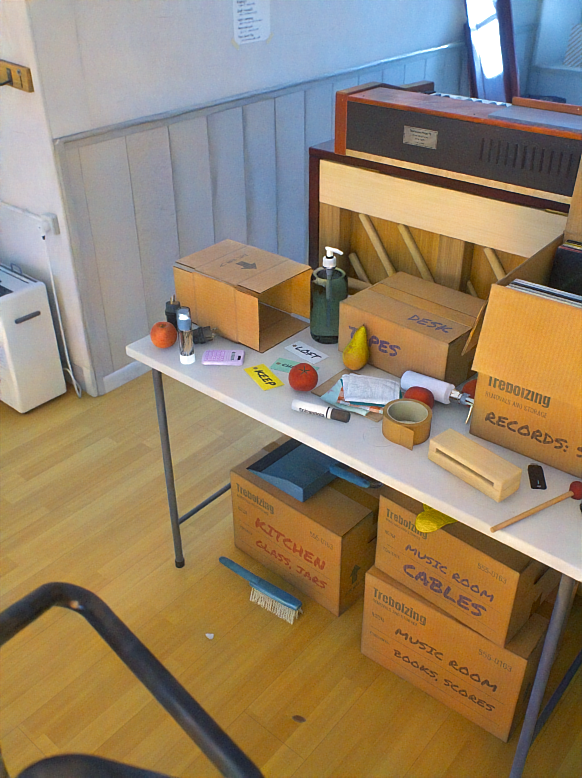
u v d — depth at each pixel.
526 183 1.631
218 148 3.032
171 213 2.959
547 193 1.611
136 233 2.859
